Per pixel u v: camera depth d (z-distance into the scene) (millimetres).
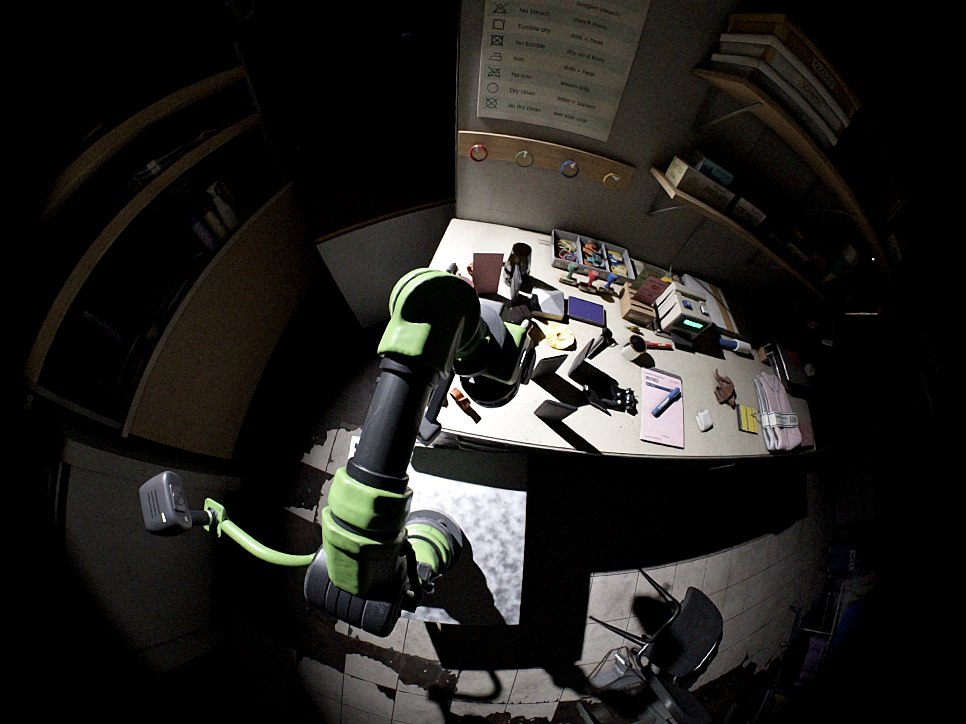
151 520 96
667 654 429
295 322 1638
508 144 579
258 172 2319
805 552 742
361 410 1392
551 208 766
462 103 494
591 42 283
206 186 1585
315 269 1650
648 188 601
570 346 638
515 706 537
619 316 702
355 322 1671
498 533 547
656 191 599
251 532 914
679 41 196
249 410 1283
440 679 644
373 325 1668
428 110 2804
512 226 866
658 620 799
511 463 638
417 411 133
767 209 453
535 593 960
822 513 893
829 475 1098
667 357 646
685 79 277
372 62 3532
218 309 873
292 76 1640
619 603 900
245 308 1067
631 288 695
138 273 883
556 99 444
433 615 422
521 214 813
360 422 1358
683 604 555
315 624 720
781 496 1110
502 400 303
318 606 86
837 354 790
